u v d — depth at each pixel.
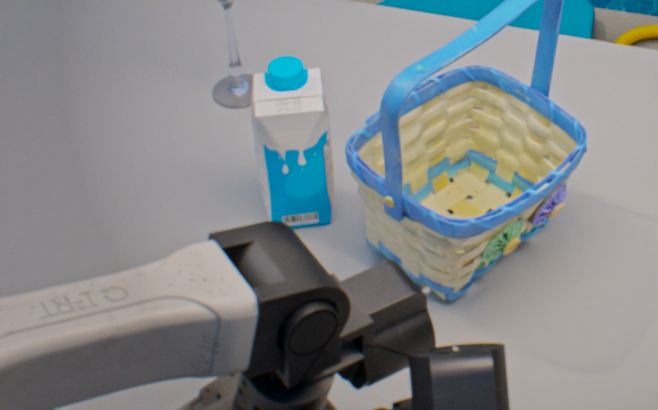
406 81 1.063
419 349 0.848
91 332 0.744
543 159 1.262
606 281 1.221
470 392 0.789
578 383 1.132
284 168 1.214
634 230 1.272
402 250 1.183
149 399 1.113
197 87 1.426
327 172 1.244
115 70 1.446
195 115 1.391
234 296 0.790
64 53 1.467
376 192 1.155
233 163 1.335
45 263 1.228
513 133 1.278
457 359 0.796
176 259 0.806
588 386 1.130
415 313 0.905
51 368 0.736
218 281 0.798
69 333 0.737
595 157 1.350
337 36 1.498
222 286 0.795
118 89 1.421
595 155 1.352
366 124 1.192
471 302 1.199
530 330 1.176
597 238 1.263
